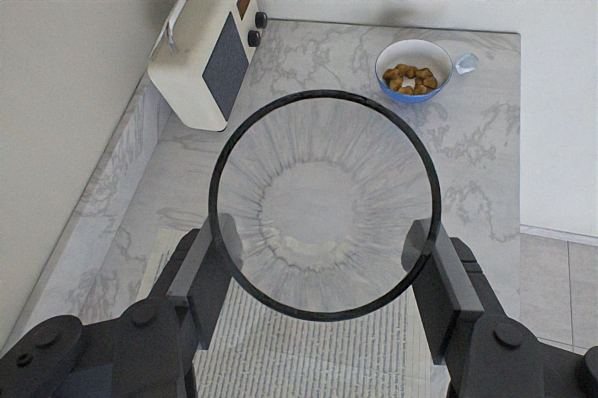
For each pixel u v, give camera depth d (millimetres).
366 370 418
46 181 431
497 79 558
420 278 99
